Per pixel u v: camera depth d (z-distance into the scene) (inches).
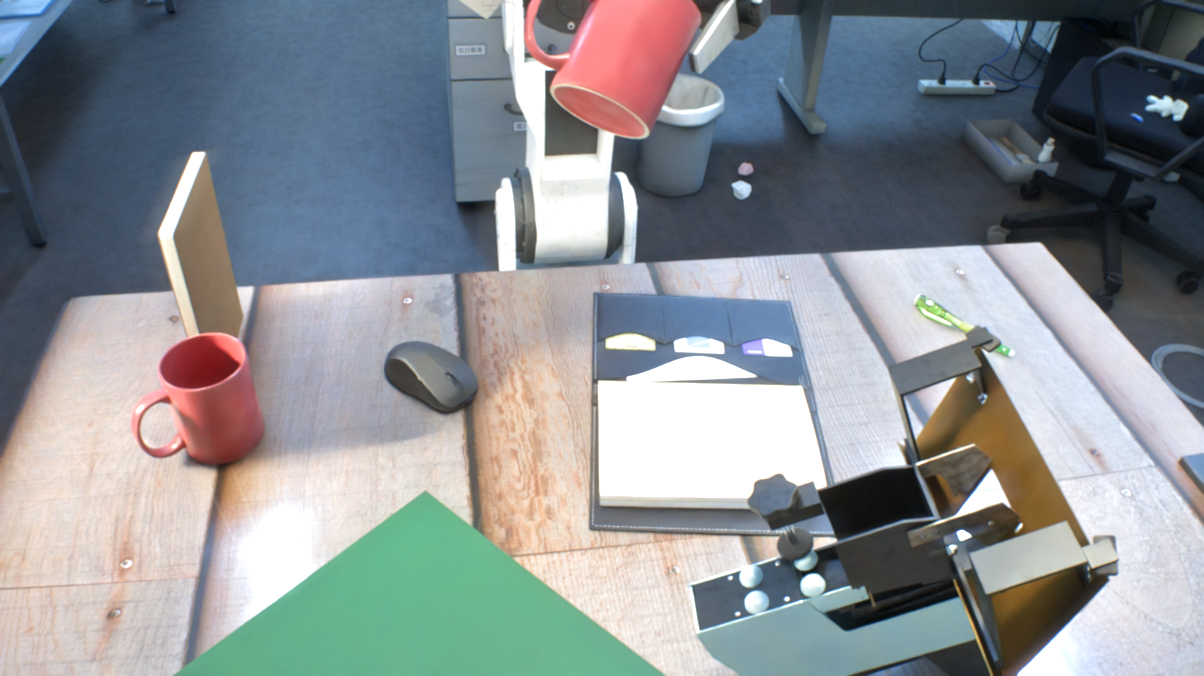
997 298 44.56
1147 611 30.36
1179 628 29.81
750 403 36.31
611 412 35.52
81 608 28.41
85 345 38.40
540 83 45.73
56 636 27.52
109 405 35.69
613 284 43.77
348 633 28.42
